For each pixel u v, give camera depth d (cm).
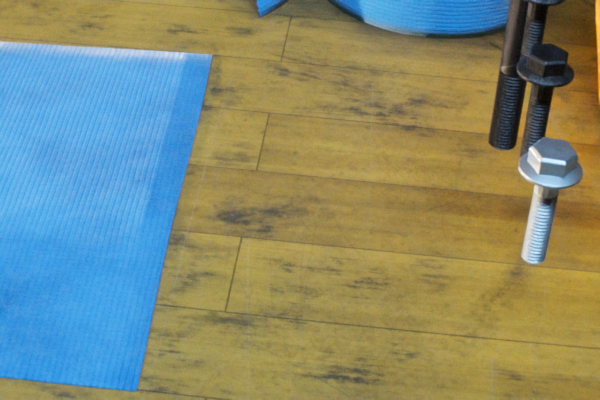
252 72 59.1
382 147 55.0
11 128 54.8
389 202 52.0
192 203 51.4
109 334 45.4
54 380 43.5
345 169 53.6
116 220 50.3
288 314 46.7
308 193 52.3
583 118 57.5
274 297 47.3
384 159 54.3
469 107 57.7
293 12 63.5
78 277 47.6
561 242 50.6
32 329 45.3
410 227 50.9
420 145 55.2
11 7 62.8
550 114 57.6
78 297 46.8
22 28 61.3
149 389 43.5
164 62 59.3
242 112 56.5
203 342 45.4
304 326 46.2
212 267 48.5
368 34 62.2
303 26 62.5
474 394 44.0
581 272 49.2
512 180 53.6
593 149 55.6
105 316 46.1
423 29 62.0
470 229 50.9
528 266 49.3
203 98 57.2
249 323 46.2
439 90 58.6
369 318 46.7
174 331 45.7
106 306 46.5
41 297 46.7
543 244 32.2
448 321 46.8
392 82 59.0
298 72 59.2
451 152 54.9
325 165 53.8
